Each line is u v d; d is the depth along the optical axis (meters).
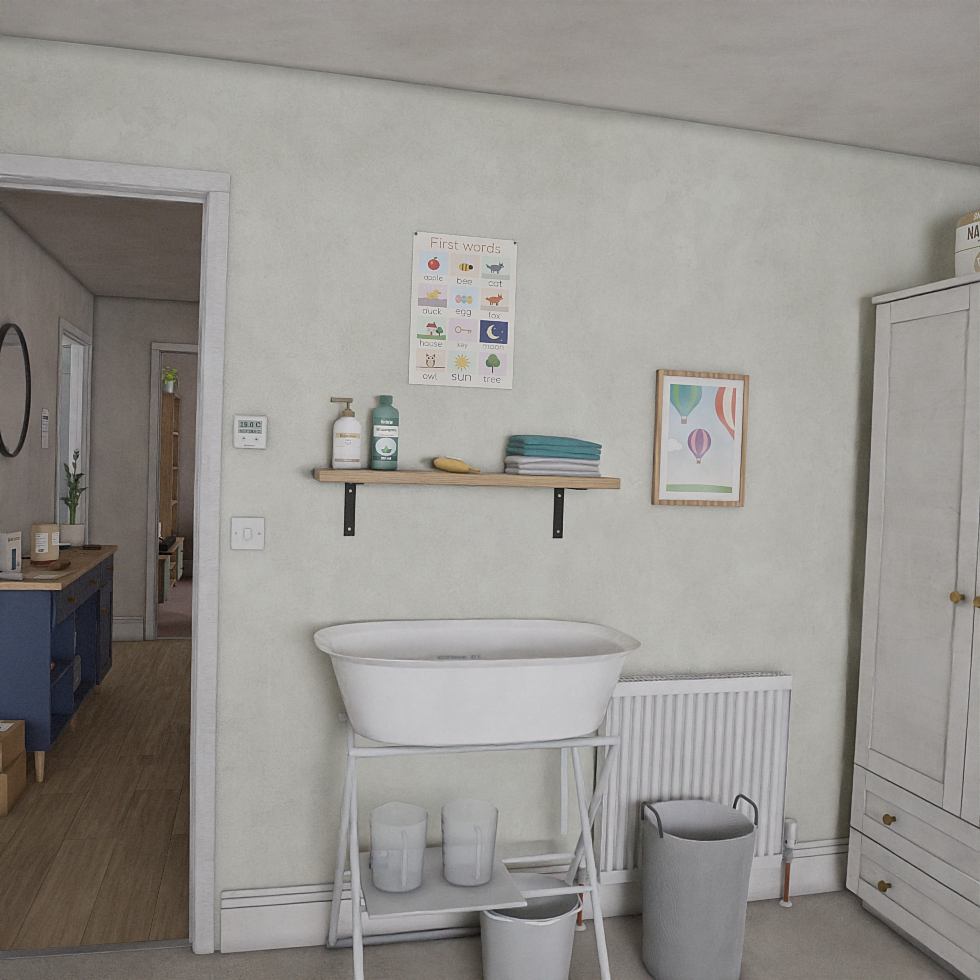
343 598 2.476
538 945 2.165
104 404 6.199
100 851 2.992
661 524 2.701
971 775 2.285
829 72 2.289
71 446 6.019
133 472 6.264
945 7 1.924
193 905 2.406
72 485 4.767
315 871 2.485
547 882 2.392
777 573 2.805
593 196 2.608
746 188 2.728
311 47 2.257
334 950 2.453
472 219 2.523
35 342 4.600
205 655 2.378
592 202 2.608
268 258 2.391
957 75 2.261
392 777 2.529
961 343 2.371
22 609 3.509
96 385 6.181
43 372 4.793
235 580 2.403
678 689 2.633
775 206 2.755
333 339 2.442
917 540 2.520
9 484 4.192
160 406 6.342
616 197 2.626
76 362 6.005
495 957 2.202
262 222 2.383
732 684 2.676
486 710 2.062
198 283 5.610
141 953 2.389
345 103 2.424
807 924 2.667
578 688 2.121
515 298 2.562
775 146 2.747
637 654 2.698
